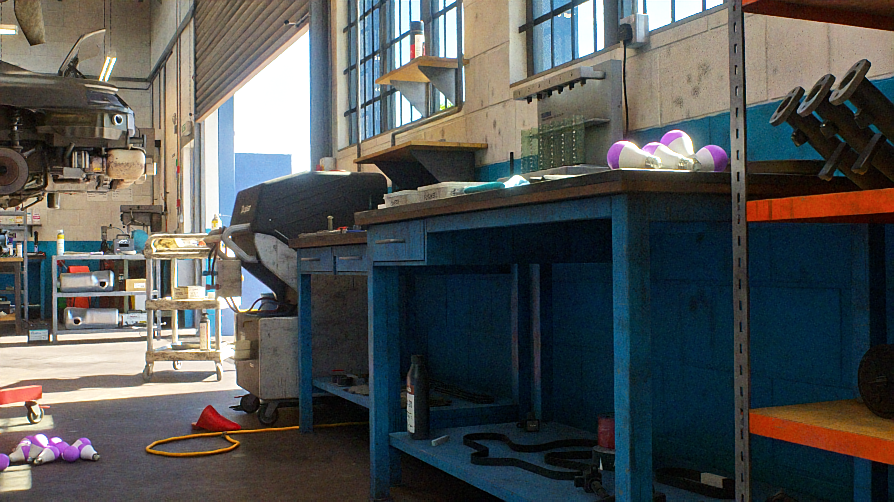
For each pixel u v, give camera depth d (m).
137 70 14.433
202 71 9.623
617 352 1.746
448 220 2.446
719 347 2.550
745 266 1.679
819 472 2.222
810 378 2.253
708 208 1.796
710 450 2.590
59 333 9.123
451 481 3.240
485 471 2.472
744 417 1.683
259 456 3.698
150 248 6.139
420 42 4.341
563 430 3.056
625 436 1.724
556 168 2.803
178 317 11.881
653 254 2.819
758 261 2.410
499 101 3.734
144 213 12.917
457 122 4.100
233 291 4.624
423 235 2.598
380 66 5.212
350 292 4.481
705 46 2.592
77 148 7.116
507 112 3.672
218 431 4.246
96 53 7.976
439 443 2.850
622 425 1.732
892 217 1.863
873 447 1.423
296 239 4.106
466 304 4.029
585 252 2.779
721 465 2.543
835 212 1.491
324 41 5.839
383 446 2.996
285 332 4.356
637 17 2.807
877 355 1.592
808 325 2.254
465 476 2.486
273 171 11.750
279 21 6.659
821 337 2.216
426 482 3.230
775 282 2.359
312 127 5.802
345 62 5.719
